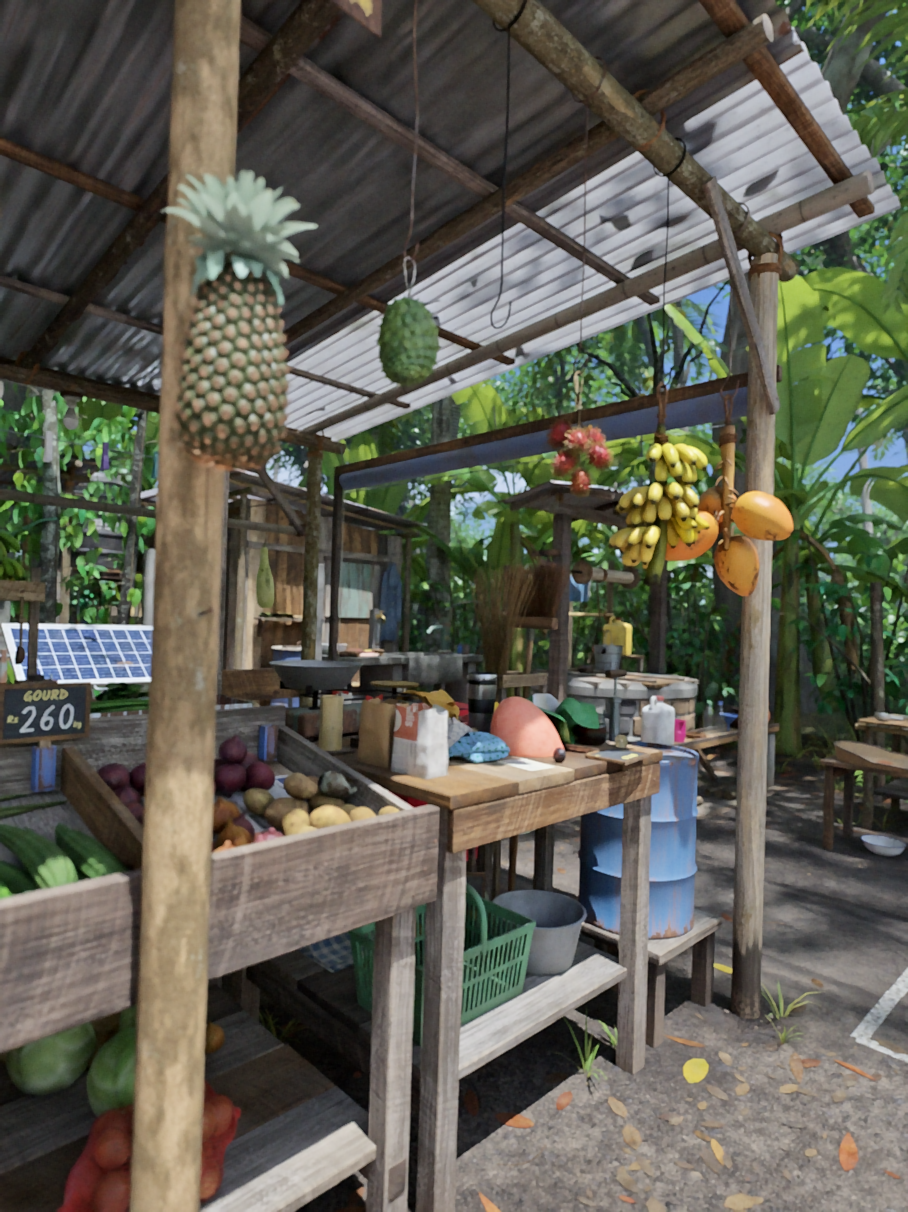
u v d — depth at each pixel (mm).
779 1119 1641
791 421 5672
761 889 2061
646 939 1819
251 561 7137
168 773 848
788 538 6040
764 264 2075
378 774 1448
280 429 813
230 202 759
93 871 955
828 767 3689
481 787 1361
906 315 6988
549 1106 1660
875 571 5932
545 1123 1604
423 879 1241
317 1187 1167
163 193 1859
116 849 1102
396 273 2256
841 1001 2173
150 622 5228
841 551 8947
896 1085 1778
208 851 886
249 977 1835
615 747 1792
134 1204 850
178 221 858
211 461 811
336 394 3506
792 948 2524
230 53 884
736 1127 1610
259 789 1353
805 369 5412
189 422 768
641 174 1955
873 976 2338
